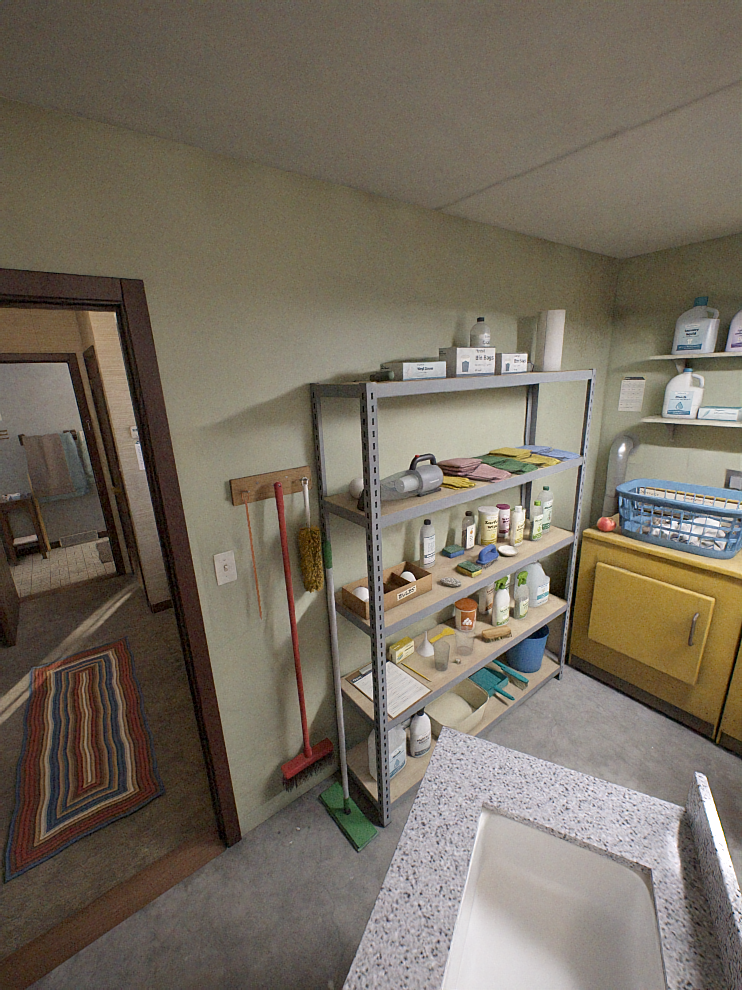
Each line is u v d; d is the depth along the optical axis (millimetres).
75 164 1006
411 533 1977
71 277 1033
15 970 1359
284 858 1650
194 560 1379
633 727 2171
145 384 1176
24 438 4464
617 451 2725
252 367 1363
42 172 974
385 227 1553
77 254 1042
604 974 784
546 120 1091
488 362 1648
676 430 2555
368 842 1684
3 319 3261
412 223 1622
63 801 1909
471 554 2054
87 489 4891
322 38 793
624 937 825
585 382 2657
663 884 773
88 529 5077
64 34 759
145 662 2840
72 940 1426
